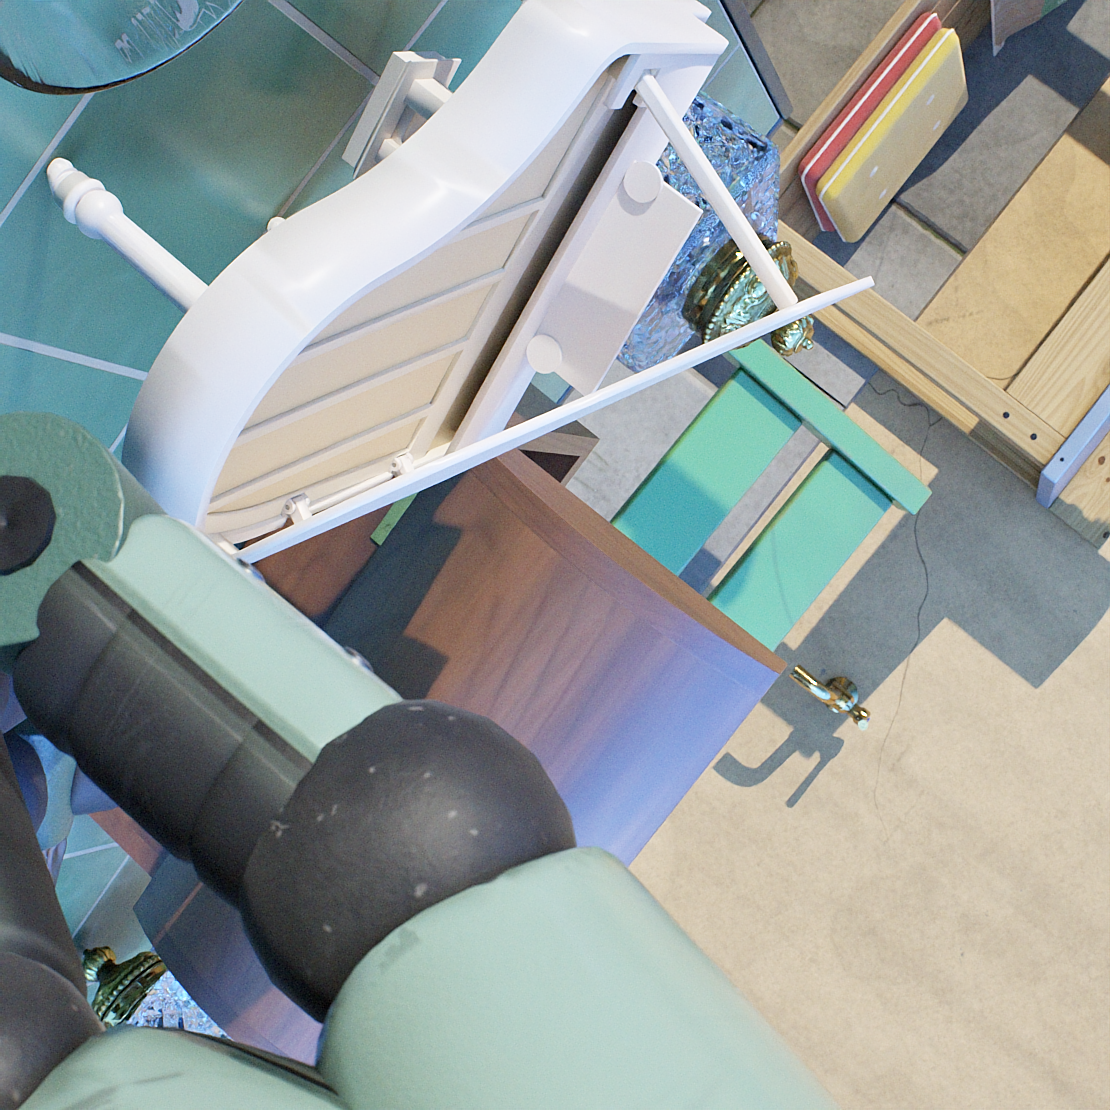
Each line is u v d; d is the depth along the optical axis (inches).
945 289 98.60
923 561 97.87
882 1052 96.51
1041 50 97.35
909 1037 96.32
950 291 98.55
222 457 11.21
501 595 18.38
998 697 96.73
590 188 14.32
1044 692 96.33
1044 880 95.68
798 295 97.79
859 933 97.15
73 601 3.30
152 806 3.27
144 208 14.02
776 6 100.03
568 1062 2.84
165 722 3.23
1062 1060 94.85
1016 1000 95.49
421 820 3.14
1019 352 97.71
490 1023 2.87
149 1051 2.88
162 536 3.44
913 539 98.04
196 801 3.24
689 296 21.03
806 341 21.28
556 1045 2.85
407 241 11.73
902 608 97.90
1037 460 81.08
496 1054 2.84
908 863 96.96
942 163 97.88
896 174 92.44
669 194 13.94
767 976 97.83
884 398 98.79
